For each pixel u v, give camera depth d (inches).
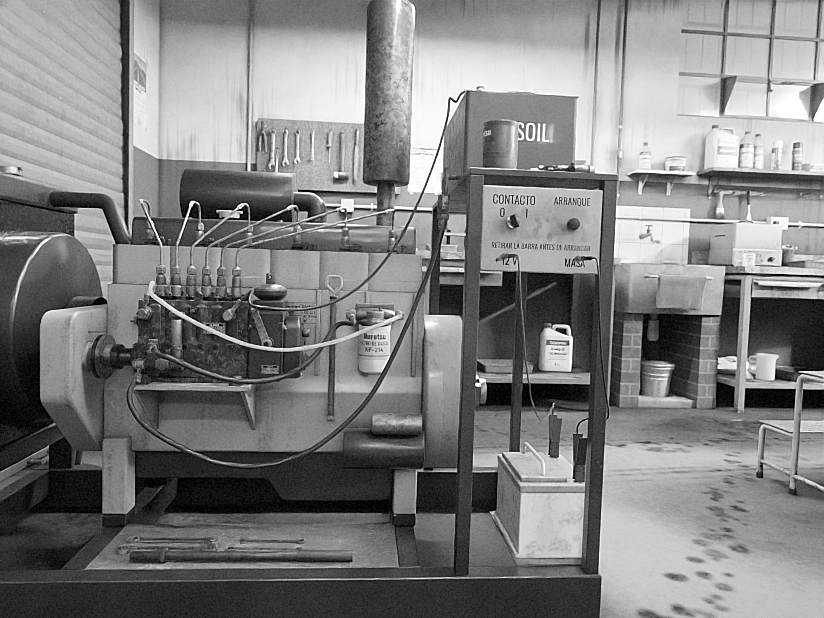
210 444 60.35
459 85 156.18
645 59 159.71
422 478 78.59
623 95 158.30
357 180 153.99
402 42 72.14
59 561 61.35
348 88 153.97
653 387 149.67
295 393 60.74
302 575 50.69
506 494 59.55
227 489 76.64
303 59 152.67
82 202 67.45
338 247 64.81
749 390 167.34
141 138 139.50
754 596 58.81
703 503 83.27
